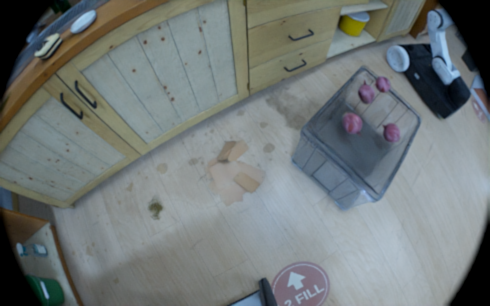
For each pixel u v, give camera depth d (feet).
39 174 2.122
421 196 3.276
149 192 3.519
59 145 2.077
